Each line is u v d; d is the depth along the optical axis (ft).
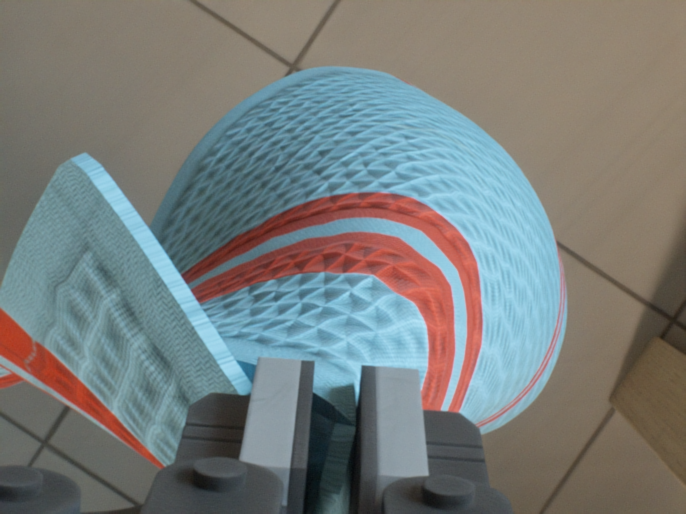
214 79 4.258
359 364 0.739
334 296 0.852
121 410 0.819
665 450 3.496
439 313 0.867
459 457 0.626
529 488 4.301
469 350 0.931
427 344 0.829
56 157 4.280
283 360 0.673
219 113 4.263
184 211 1.348
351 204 1.037
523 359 1.303
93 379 0.827
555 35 4.230
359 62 4.246
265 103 1.489
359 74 1.632
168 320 0.737
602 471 4.296
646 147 4.241
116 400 0.815
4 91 4.273
